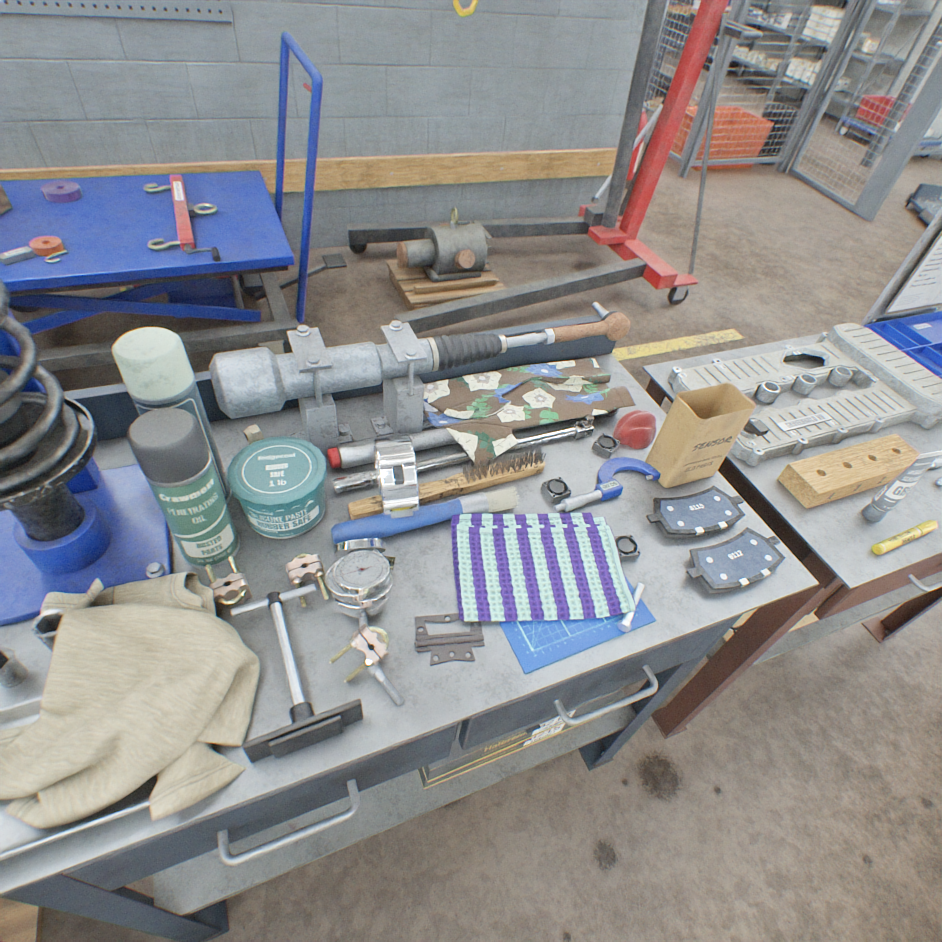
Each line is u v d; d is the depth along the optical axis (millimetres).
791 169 4542
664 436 821
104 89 2226
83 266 1718
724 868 1263
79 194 2006
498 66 2691
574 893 1206
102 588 611
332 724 543
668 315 2872
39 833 487
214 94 2366
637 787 1359
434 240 2561
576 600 690
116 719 504
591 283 2707
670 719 1406
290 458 707
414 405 819
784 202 4125
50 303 1818
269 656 619
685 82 2462
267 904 1145
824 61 4027
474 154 2924
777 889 1246
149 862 603
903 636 1718
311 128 1728
